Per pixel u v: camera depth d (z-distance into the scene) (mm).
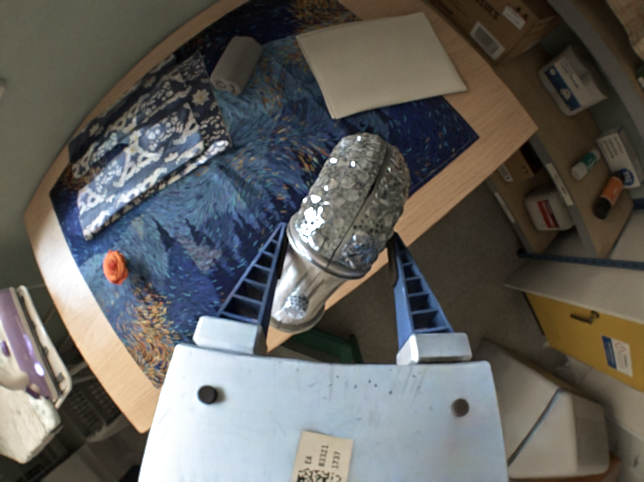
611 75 302
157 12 329
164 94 373
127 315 394
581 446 434
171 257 390
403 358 101
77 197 381
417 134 379
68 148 374
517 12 433
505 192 1064
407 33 372
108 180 384
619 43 262
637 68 262
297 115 382
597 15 262
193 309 390
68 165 393
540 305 1021
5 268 445
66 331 1098
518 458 597
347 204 118
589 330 716
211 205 387
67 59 265
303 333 1094
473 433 60
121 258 357
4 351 290
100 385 1174
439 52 370
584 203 663
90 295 397
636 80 264
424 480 52
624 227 690
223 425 61
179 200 388
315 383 73
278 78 382
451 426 62
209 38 383
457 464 54
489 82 374
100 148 381
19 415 364
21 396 361
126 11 280
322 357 1030
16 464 751
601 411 548
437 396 70
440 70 369
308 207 124
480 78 375
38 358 355
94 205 386
